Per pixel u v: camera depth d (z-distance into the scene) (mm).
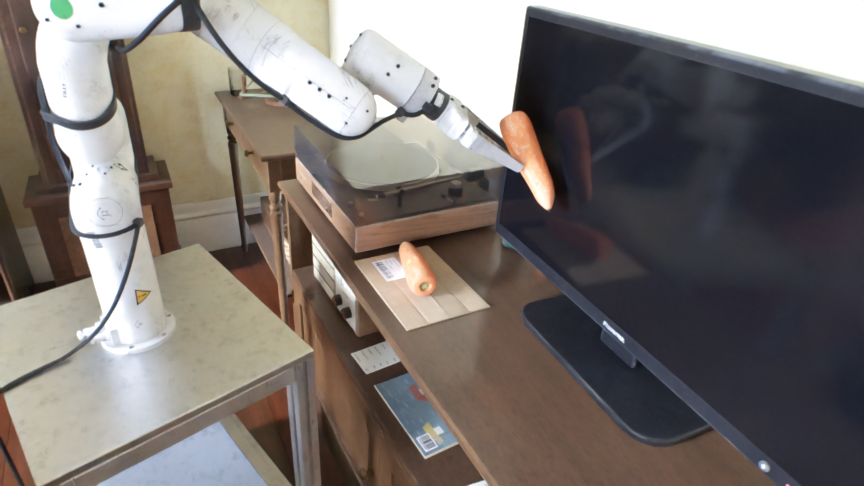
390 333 909
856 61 660
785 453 608
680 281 709
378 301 985
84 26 630
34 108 1720
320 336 1382
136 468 1186
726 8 791
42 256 2130
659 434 733
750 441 648
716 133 627
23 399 826
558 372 850
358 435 1268
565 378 839
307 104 720
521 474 683
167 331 969
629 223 777
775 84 556
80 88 726
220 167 2324
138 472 1177
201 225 2381
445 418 761
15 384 851
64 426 788
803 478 592
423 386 811
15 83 1665
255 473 1194
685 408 778
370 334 1309
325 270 1382
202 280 1130
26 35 1609
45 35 707
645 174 736
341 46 2176
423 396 1138
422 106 803
